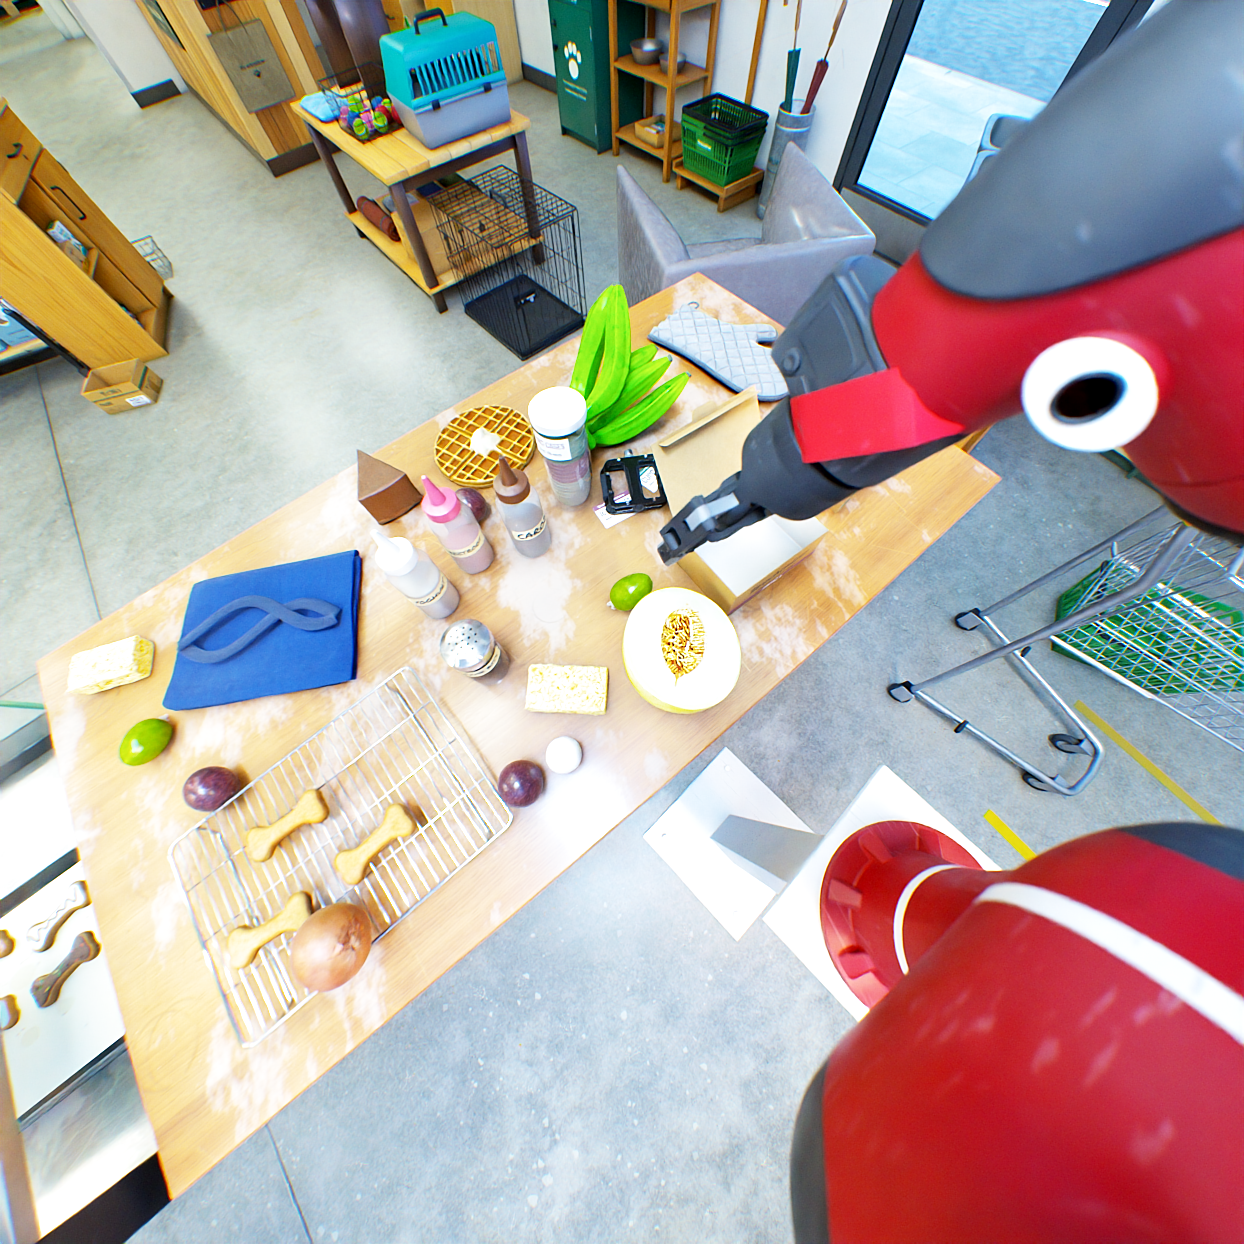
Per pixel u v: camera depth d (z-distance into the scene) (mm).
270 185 2969
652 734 533
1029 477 1732
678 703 454
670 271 1182
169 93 3770
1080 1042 137
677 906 1227
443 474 691
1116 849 183
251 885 485
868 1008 413
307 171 3020
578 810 504
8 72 4492
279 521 680
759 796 1316
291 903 441
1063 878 183
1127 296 120
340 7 1684
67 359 2102
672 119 2434
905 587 1568
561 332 2132
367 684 571
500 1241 971
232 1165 1037
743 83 2302
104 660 569
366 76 1846
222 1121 405
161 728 534
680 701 455
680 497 538
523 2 3034
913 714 1398
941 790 1308
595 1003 1147
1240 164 93
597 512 658
